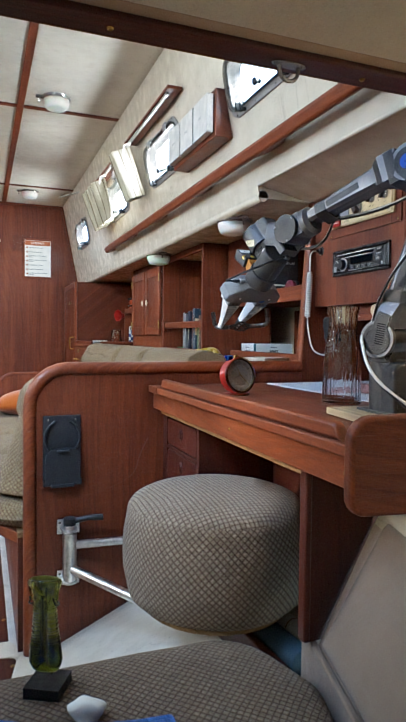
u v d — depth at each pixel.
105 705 0.723
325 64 0.675
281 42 0.639
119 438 1.581
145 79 2.403
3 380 3.415
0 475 1.589
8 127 2.989
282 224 1.108
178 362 1.630
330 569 0.908
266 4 0.566
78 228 4.403
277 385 1.619
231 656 0.871
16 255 4.715
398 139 1.260
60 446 1.520
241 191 1.812
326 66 0.680
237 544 0.994
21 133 3.076
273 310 2.919
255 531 1.005
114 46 2.141
